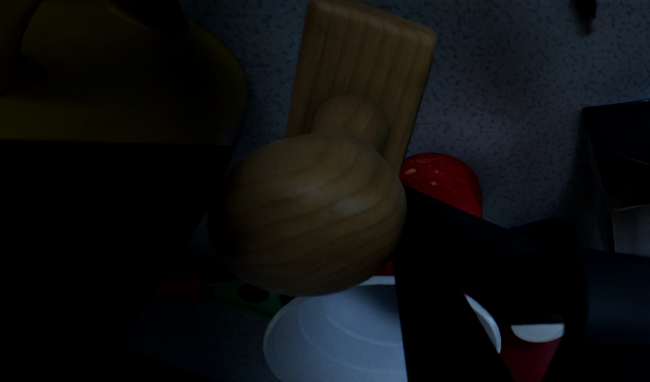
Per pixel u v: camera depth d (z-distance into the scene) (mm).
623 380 50
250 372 306
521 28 210
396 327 205
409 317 88
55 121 109
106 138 118
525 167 256
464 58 213
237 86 181
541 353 297
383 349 196
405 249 98
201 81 158
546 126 243
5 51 97
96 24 136
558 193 271
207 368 296
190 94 150
